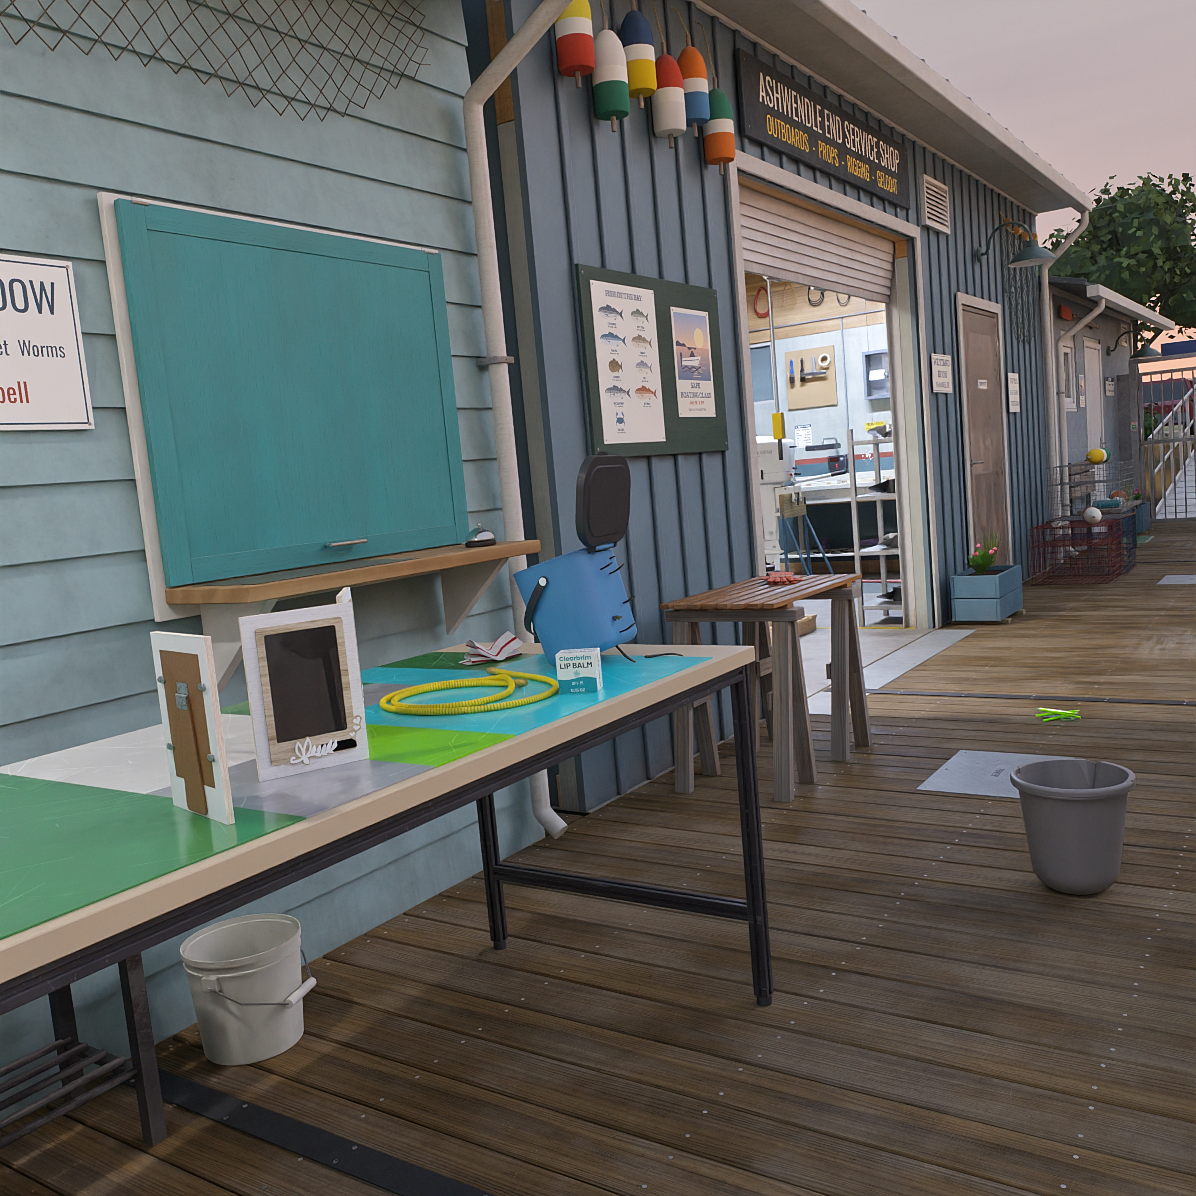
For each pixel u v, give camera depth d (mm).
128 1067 2044
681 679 2013
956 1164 1764
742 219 5116
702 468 4482
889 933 2628
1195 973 2306
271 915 2469
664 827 3563
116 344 2356
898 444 6965
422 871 3109
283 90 2721
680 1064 2133
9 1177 1958
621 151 4023
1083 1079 1963
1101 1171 1716
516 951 2714
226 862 1190
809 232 5732
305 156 2777
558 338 3690
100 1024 2308
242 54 2627
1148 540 11160
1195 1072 1954
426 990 2548
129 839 1283
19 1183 1938
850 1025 2220
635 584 4039
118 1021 2340
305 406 2714
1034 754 4005
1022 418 8887
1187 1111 1845
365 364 2881
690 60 4227
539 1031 2311
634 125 4098
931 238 6966
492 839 2701
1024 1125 1847
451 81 3237
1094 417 11433
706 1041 2209
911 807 3544
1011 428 8576
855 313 10234
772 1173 1782
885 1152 1809
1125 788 2642
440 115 3201
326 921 2816
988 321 8056
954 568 7363
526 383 3677
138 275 2339
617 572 2251
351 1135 1993
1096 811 2648
